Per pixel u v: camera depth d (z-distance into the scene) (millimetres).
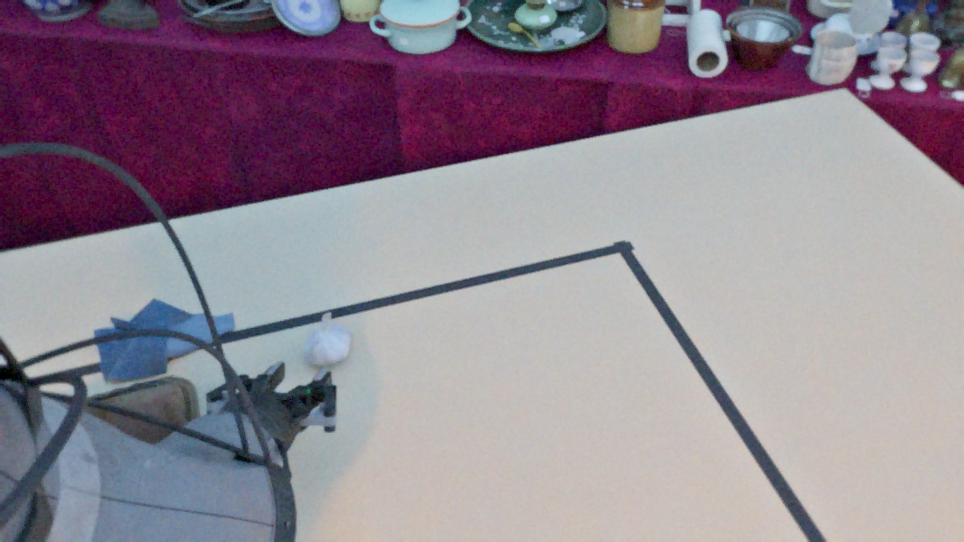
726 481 850
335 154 1785
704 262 1091
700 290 1053
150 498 463
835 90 1477
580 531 811
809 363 963
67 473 405
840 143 1284
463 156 1714
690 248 1111
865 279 1063
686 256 1100
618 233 1136
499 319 1021
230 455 619
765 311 1024
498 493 844
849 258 1092
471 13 1670
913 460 865
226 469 535
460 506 833
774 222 1148
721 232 1134
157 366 957
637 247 1114
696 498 836
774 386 939
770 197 1189
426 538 808
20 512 364
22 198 2082
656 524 816
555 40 1602
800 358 968
